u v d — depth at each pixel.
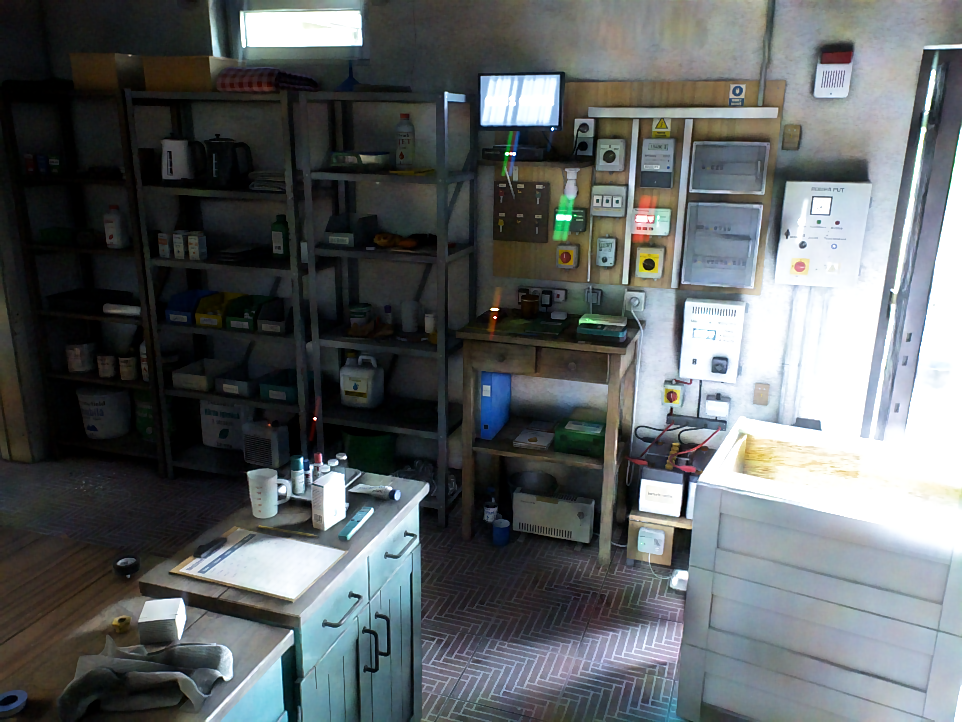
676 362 3.662
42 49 4.284
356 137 3.877
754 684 2.336
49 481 4.272
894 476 2.533
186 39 4.033
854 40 3.113
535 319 3.647
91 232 4.282
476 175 3.714
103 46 4.198
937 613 2.055
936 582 2.046
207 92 3.618
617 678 2.819
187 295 4.206
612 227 3.582
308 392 4.045
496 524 3.712
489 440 3.647
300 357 3.830
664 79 3.364
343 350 4.200
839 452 2.591
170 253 3.998
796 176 3.300
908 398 3.209
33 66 4.244
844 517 2.101
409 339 3.743
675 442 3.764
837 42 3.132
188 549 1.923
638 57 3.374
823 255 3.203
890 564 2.086
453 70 3.640
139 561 1.905
